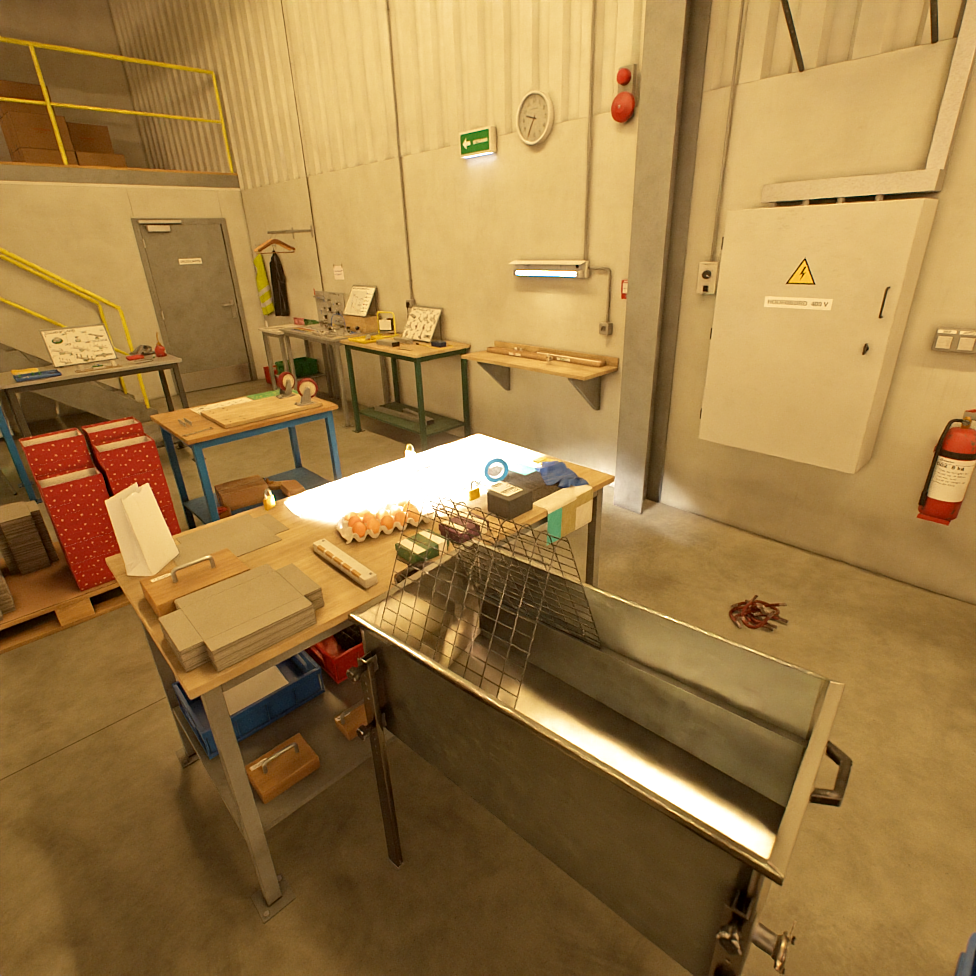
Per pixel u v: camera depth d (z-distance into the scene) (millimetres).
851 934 1473
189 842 1760
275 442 5335
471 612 1759
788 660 2413
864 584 2907
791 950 1444
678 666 1350
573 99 3483
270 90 5898
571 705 1570
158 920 1558
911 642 2492
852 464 2675
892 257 2332
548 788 1098
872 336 2464
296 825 1799
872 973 1395
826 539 3131
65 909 1593
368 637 1375
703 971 980
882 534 2918
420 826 1782
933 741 2012
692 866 912
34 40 7959
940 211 2384
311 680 1937
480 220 4294
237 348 7559
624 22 3090
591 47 3233
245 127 6510
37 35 7966
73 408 6485
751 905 846
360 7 4601
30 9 7852
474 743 1220
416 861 1682
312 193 5894
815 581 2946
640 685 1449
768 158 2784
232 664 1270
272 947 1489
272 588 1445
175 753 2073
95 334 4592
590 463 4221
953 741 2010
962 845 1674
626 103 3142
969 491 2598
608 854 1044
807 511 3161
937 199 2360
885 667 2356
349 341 5147
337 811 1839
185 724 1880
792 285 2632
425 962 1446
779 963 1117
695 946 972
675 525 3559
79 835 1793
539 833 1172
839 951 1439
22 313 5952
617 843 1016
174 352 7044
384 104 4733
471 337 4765
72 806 1888
